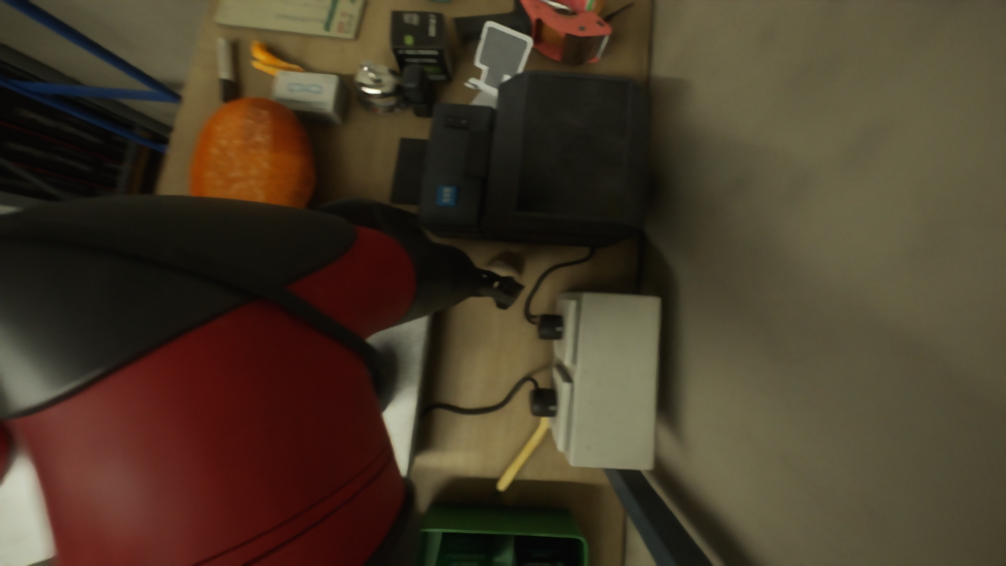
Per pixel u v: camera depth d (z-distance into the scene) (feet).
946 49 0.525
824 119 0.724
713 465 0.954
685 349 1.160
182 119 1.633
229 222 0.342
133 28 2.455
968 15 0.503
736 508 0.851
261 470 0.288
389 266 0.542
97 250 0.264
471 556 1.212
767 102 0.899
